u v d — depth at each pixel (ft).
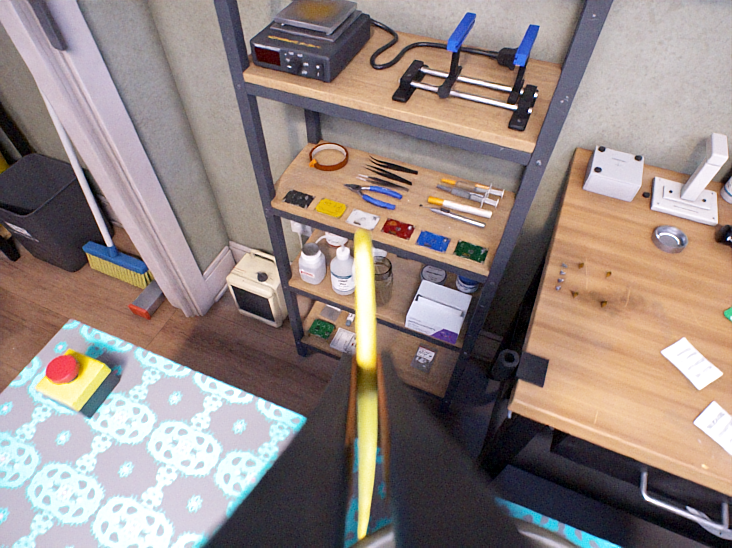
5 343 5.094
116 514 1.893
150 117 3.678
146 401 2.188
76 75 2.951
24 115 5.155
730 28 2.084
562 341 1.958
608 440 1.738
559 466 2.948
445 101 2.228
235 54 2.313
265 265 4.854
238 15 2.212
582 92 2.563
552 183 3.079
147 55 3.451
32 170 5.529
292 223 4.602
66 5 2.724
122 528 1.862
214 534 0.222
